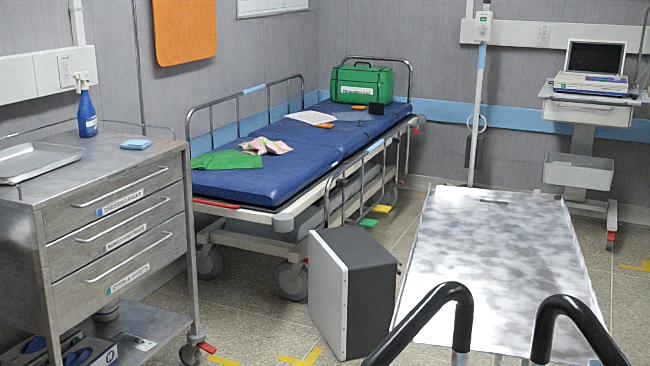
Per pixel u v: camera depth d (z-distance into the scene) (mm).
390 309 2486
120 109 2687
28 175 1744
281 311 2847
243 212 2492
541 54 3866
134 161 1928
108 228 1855
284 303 2914
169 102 2989
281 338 2641
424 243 1364
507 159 4136
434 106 4203
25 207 1586
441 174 4348
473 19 3918
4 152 1920
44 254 1631
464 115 4141
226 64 3396
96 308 1856
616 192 3925
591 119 3327
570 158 3698
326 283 2546
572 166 3471
